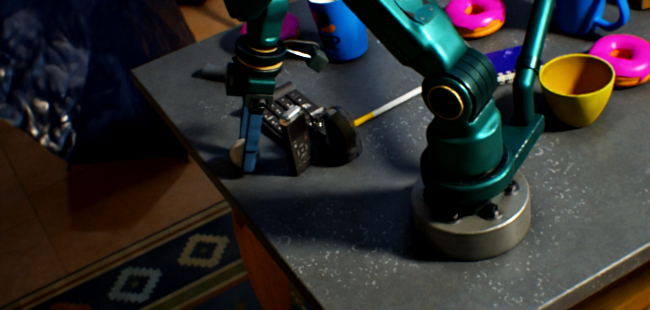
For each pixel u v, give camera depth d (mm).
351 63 1589
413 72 1541
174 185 2704
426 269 1200
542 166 1317
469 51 1119
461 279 1178
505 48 1554
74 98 2489
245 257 1849
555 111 1354
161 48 2792
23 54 2441
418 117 1446
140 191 2706
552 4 1247
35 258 2552
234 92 1329
